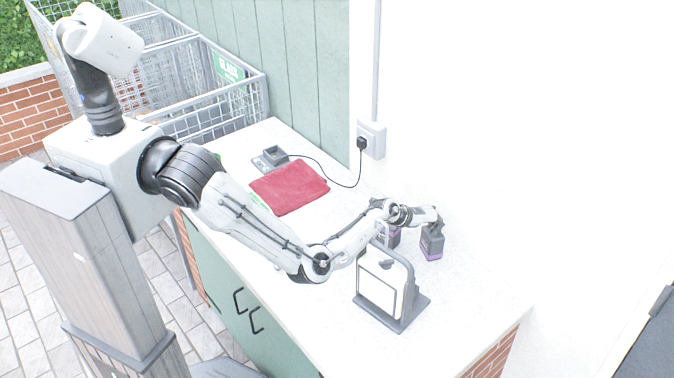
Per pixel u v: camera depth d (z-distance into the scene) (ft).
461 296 4.589
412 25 4.297
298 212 5.549
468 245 4.937
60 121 11.303
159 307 7.777
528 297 4.564
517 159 3.996
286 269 3.537
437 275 4.792
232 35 7.252
